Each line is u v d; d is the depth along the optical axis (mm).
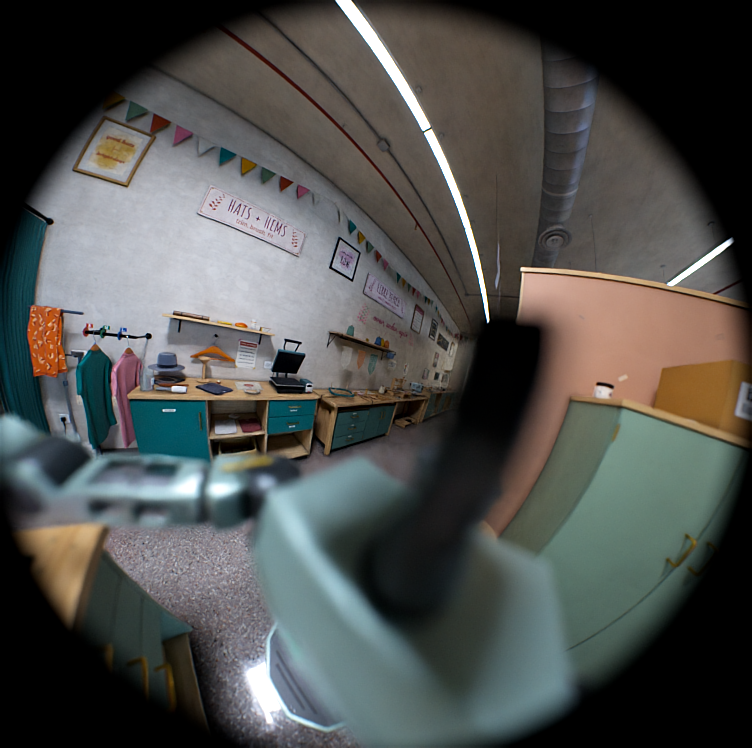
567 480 371
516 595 60
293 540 101
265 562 88
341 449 2275
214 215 842
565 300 553
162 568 331
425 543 55
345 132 749
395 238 2417
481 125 488
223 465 184
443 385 6761
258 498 175
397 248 2650
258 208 1067
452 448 55
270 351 1693
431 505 57
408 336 3681
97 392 453
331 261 1864
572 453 406
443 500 53
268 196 1080
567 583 200
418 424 4146
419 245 2444
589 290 456
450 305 4611
